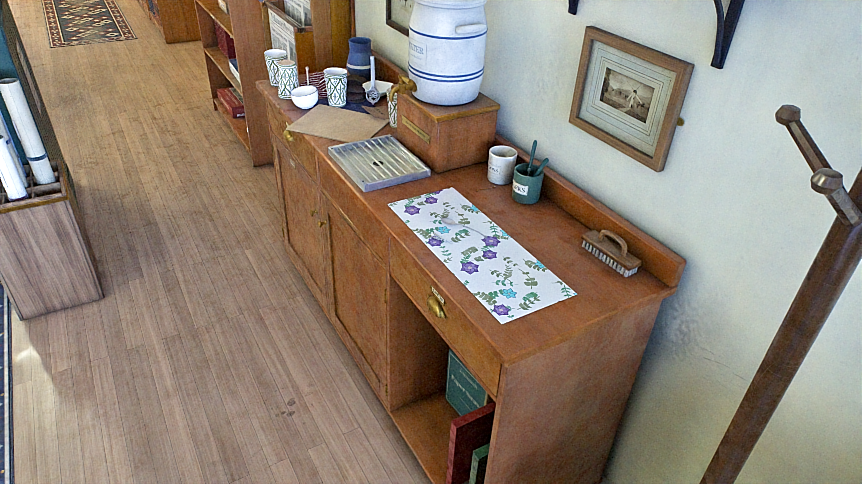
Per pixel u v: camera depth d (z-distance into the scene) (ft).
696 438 4.787
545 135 5.420
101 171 11.224
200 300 8.378
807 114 3.371
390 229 4.886
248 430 6.645
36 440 6.430
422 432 6.307
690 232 4.298
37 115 8.280
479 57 5.336
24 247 7.436
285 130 7.015
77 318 7.984
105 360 7.399
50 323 7.886
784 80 3.432
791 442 4.031
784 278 3.758
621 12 4.312
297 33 8.095
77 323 7.907
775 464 4.192
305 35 8.165
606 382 4.825
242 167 11.574
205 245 9.445
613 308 4.182
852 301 3.430
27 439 6.436
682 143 4.155
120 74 15.337
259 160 11.583
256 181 11.155
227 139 12.539
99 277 8.555
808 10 3.223
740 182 3.847
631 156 4.502
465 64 5.263
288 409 6.903
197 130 12.833
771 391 2.766
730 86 3.731
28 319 7.931
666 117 4.130
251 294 8.527
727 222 4.009
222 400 6.970
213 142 12.399
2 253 7.341
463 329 4.358
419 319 5.932
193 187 10.884
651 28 4.125
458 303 4.162
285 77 6.885
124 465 6.229
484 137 5.749
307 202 7.241
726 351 4.301
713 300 4.281
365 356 6.832
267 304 8.367
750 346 4.112
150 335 7.782
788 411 3.988
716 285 4.223
